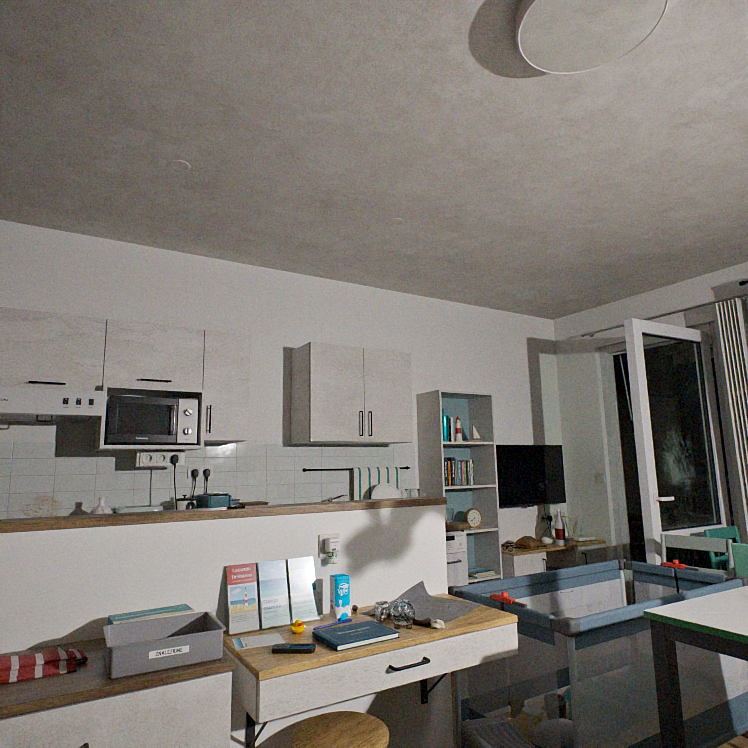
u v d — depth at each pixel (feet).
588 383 16.033
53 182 8.562
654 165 8.372
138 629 4.854
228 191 8.941
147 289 10.954
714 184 8.978
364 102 6.808
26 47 5.821
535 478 15.345
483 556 13.964
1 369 8.564
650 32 5.509
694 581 8.530
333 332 13.062
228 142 7.595
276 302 12.397
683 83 6.557
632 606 6.522
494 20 5.579
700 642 4.530
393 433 12.240
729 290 12.824
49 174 8.328
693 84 6.577
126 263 10.817
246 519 6.115
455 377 14.856
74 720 3.912
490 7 5.418
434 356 14.581
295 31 5.677
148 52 5.926
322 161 8.111
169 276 11.222
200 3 5.312
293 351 12.282
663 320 14.177
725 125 7.395
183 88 6.499
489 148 7.849
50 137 7.404
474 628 5.864
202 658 4.486
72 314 10.176
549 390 16.762
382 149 7.829
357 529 6.822
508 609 6.700
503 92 6.667
